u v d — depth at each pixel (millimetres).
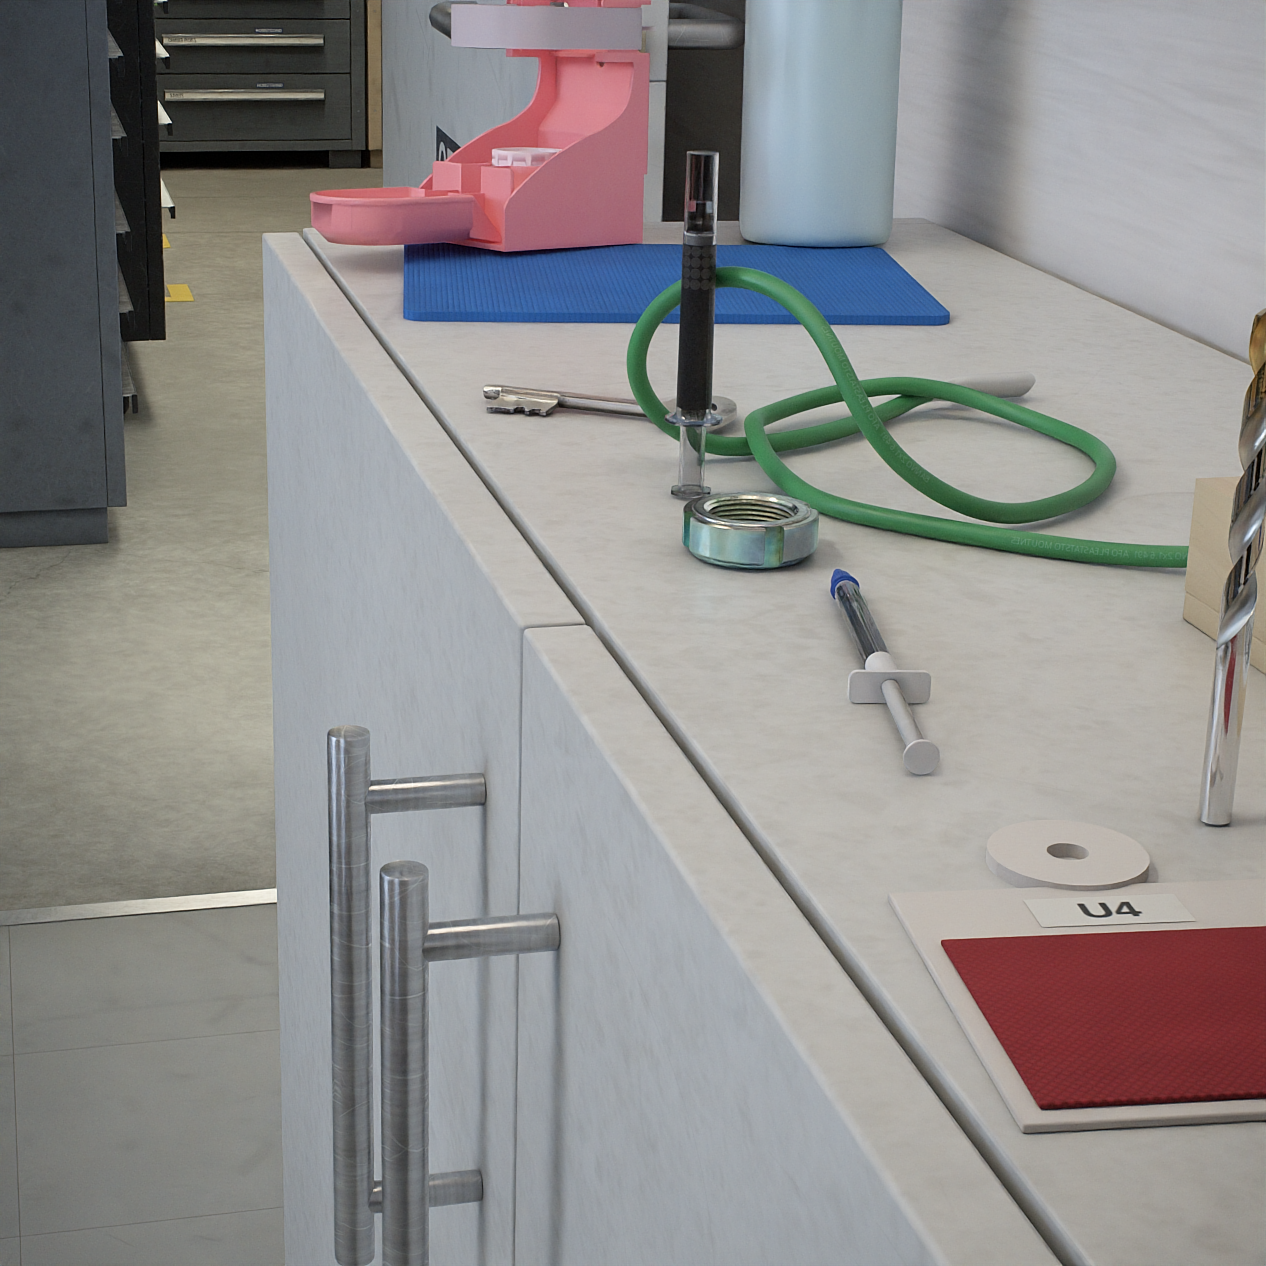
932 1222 364
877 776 527
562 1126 607
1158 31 1013
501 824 663
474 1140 733
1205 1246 356
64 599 3484
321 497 1005
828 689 578
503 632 645
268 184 7237
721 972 458
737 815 513
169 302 5529
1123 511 732
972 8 1201
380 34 7454
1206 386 896
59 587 3536
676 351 931
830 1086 402
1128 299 1054
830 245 1130
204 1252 1934
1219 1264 352
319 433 999
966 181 1221
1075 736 552
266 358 1182
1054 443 809
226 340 5160
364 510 885
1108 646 613
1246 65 944
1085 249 1092
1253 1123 390
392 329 957
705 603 638
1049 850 487
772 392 870
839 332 972
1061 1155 380
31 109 3506
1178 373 916
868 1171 383
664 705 567
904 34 1292
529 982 638
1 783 2835
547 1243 634
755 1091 441
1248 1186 372
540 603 641
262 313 5437
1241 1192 371
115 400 3670
